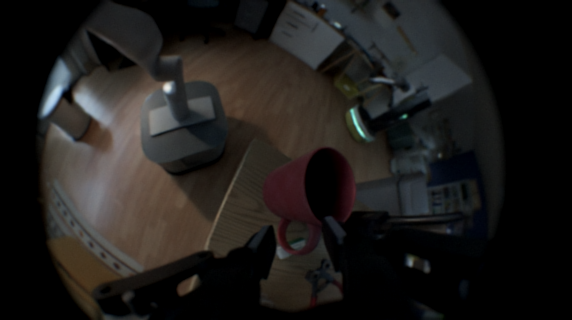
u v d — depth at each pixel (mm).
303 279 182
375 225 117
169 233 640
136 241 516
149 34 104
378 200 943
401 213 733
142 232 555
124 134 606
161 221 636
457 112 863
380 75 1281
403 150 2290
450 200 1333
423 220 82
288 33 1290
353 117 1503
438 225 1415
